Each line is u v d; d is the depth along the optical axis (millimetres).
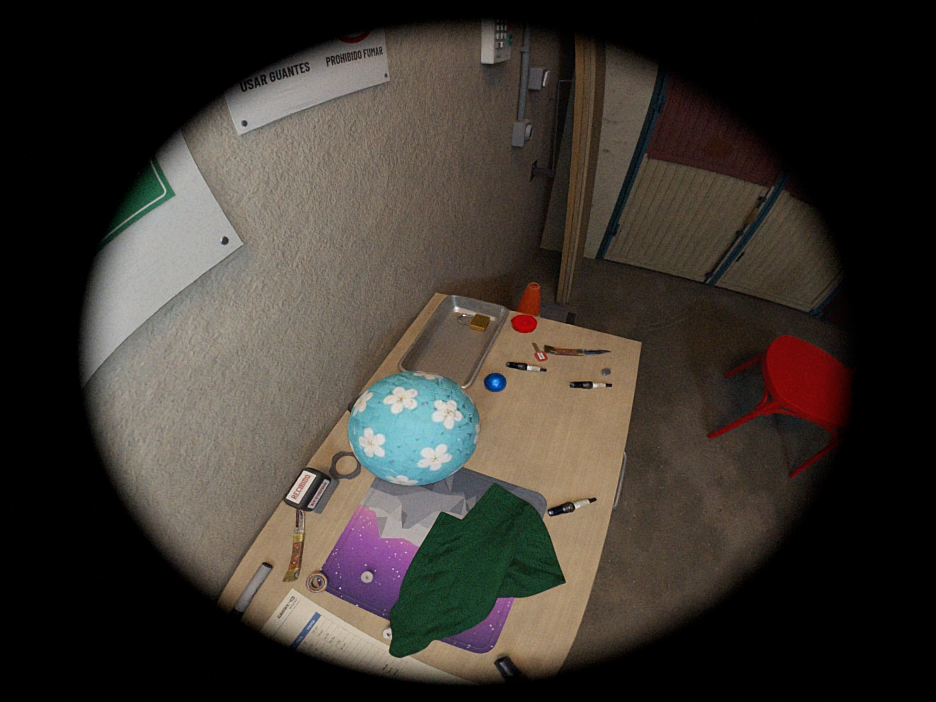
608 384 597
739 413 1484
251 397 378
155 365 256
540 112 1093
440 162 594
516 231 1417
